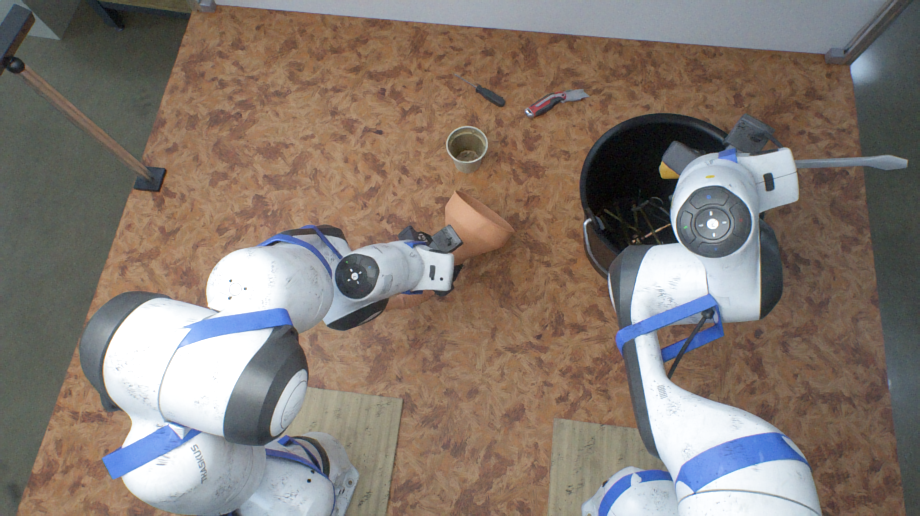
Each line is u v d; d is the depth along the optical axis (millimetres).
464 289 1266
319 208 1340
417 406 1185
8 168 2281
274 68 1475
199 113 1436
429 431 1168
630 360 602
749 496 451
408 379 1204
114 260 1310
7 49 939
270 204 1347
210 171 1380
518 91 1433
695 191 578
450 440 1161
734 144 726
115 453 552
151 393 526
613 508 770
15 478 1895
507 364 1209
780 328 1219
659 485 774
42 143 2315
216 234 1325
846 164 787
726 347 1209
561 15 1428
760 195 674
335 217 1332
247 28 1519
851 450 1136
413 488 1133
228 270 602
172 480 550
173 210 1348
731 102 1406
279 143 1401
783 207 1311
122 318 541
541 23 1462
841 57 1410
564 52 1468
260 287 597
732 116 1393
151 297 571
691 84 1426
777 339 1212
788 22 1363
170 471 550
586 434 1150
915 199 2137
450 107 1423
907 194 2145
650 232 1274
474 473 1139
